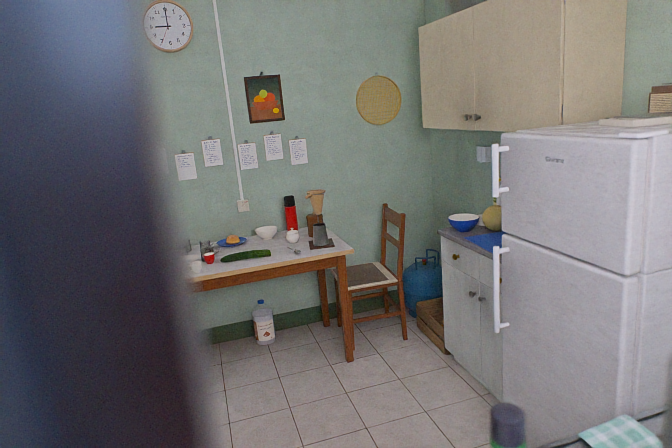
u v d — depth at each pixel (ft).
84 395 0.322
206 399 0.413
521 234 5.462
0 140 0.277
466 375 9.140
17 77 0.273
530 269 5.405
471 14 7.690
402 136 11.607
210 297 11.068
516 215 5.496
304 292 11.719
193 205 10.528
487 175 9.730
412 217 12.143
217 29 9.895
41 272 0.298
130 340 0.323
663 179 4.048
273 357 10.472
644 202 4.048
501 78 7.217
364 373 9.532
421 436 7.620
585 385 4.851
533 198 5.169
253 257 9.220
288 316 11.727
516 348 5.904
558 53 6.057
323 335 11.255
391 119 11.335
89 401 0.323
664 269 4.277
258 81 10.344
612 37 6.196
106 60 0.284
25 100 0.277
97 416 0.327
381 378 9.307
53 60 0.277
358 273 10.822
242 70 10.237
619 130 4.591
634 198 4.002
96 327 0.315
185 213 10.514
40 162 0.286
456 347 9.133
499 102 7.352
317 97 10.818
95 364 0.319
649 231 4.128
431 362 9.696
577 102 6.249
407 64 11.265
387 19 10.907
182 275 0.362
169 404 0.340
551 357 5.292
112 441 0.334
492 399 8.363
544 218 5.050
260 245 10.116
